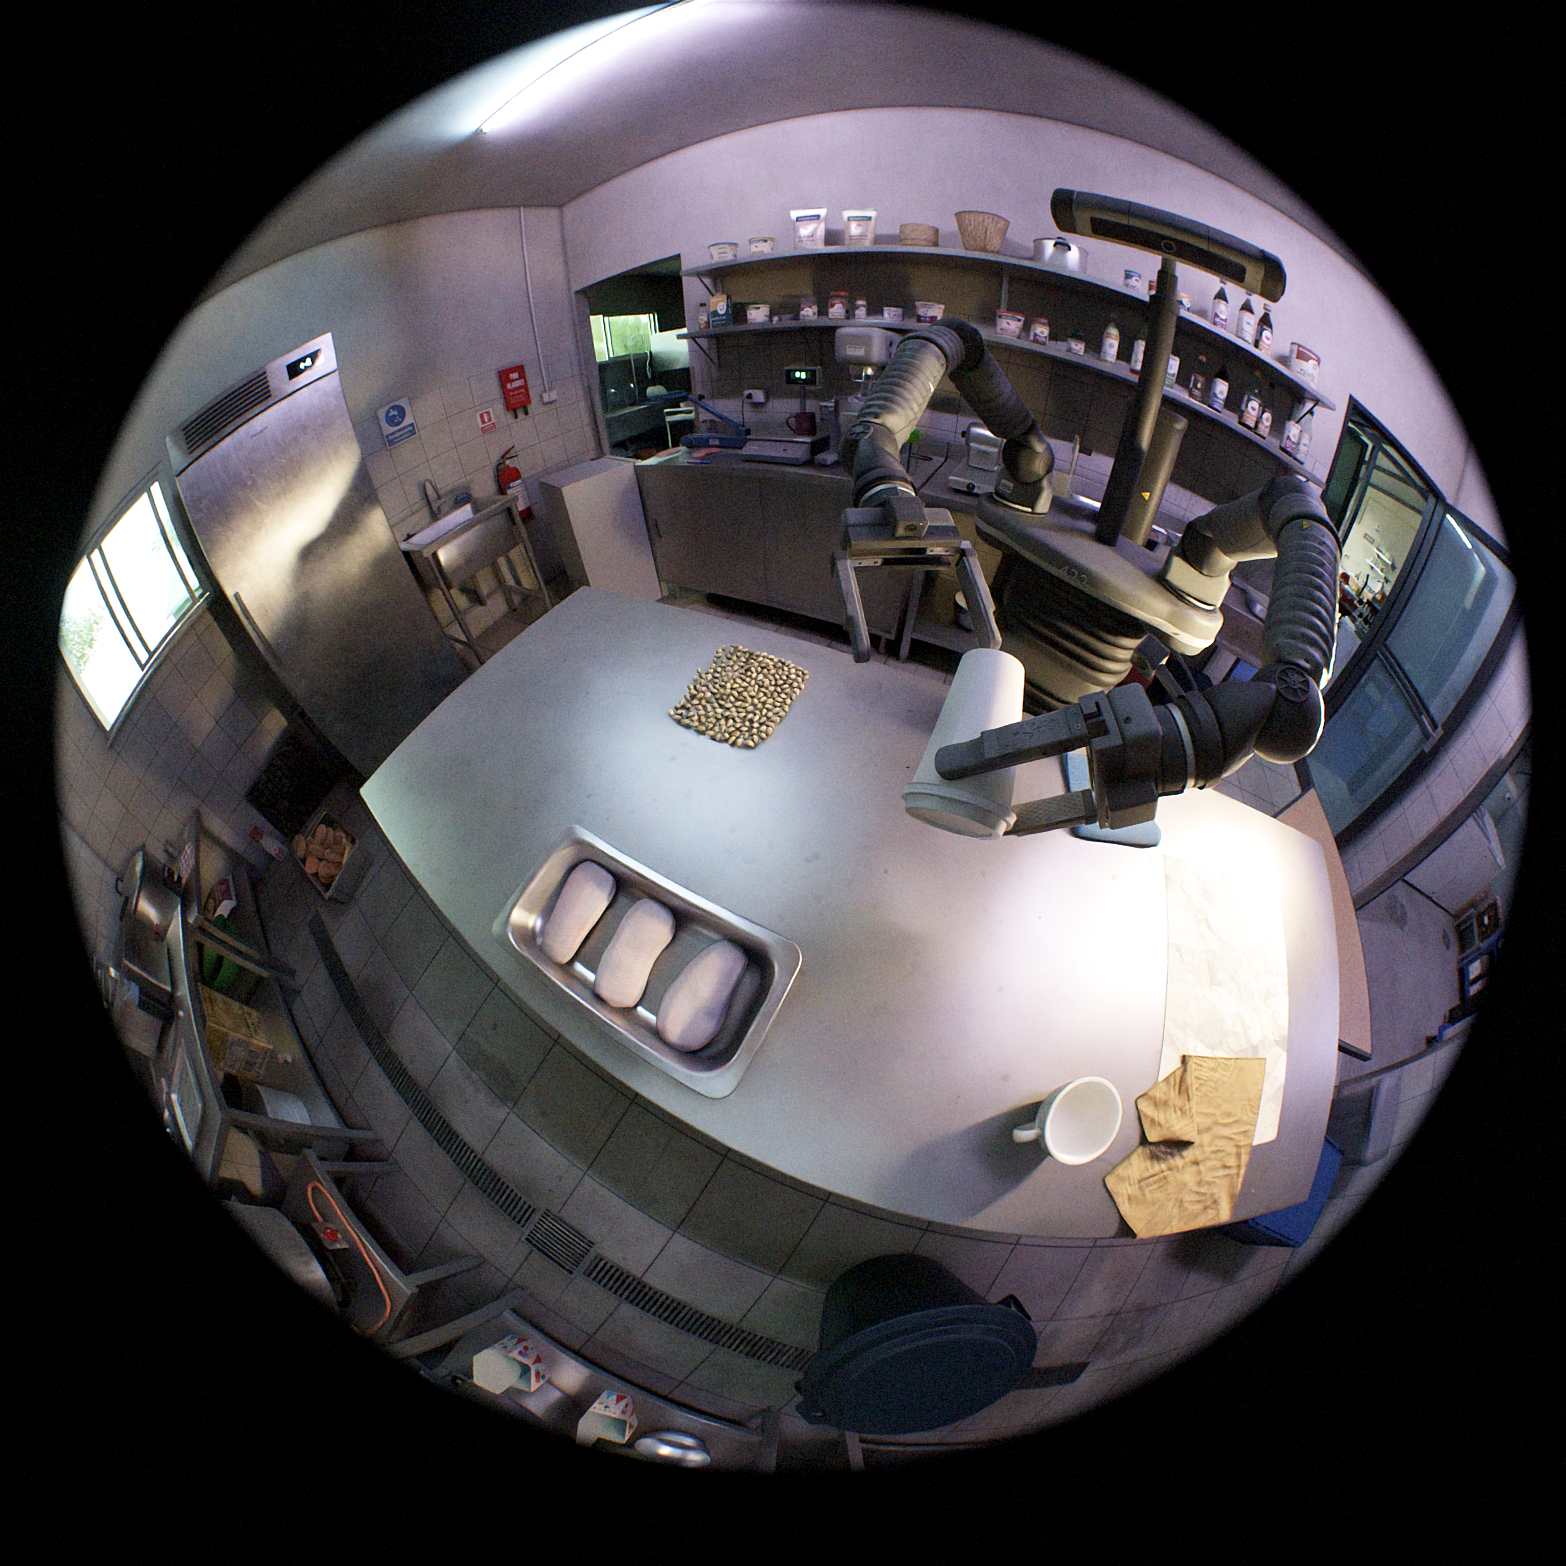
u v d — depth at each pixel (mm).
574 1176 681
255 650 962
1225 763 189
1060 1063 312
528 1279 374
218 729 807
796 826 520
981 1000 371
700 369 1880
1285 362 469
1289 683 153
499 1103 791
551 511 1941
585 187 905
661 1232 597
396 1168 495
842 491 1544
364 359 845
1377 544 2261
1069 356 988
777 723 631
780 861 489
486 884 456
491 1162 648
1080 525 698
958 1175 250
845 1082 327
